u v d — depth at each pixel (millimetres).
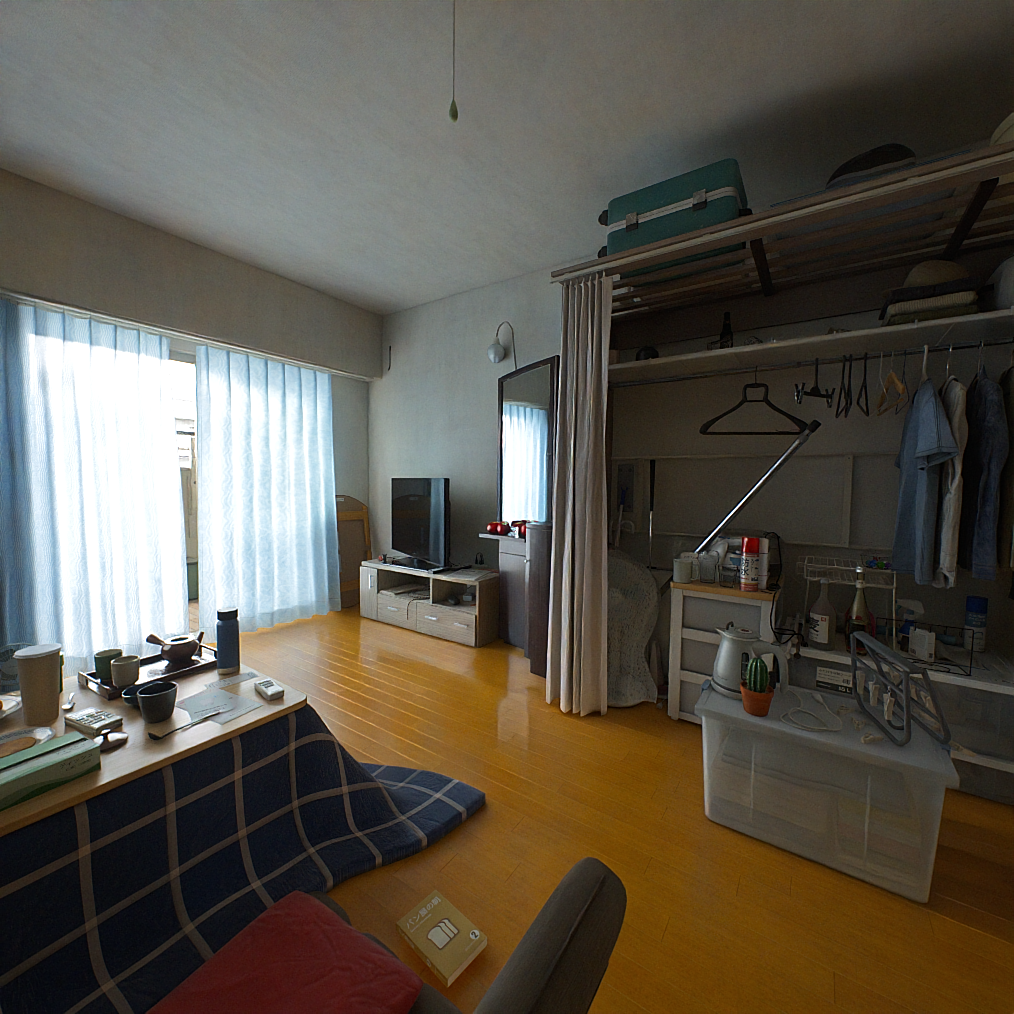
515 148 1868
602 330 1937
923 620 1948
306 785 1269
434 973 941
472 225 2434
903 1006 906
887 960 994
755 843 1314
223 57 1480
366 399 3911
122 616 2480
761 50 1434
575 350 1999
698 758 1717
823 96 1601
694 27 1365
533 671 2458
